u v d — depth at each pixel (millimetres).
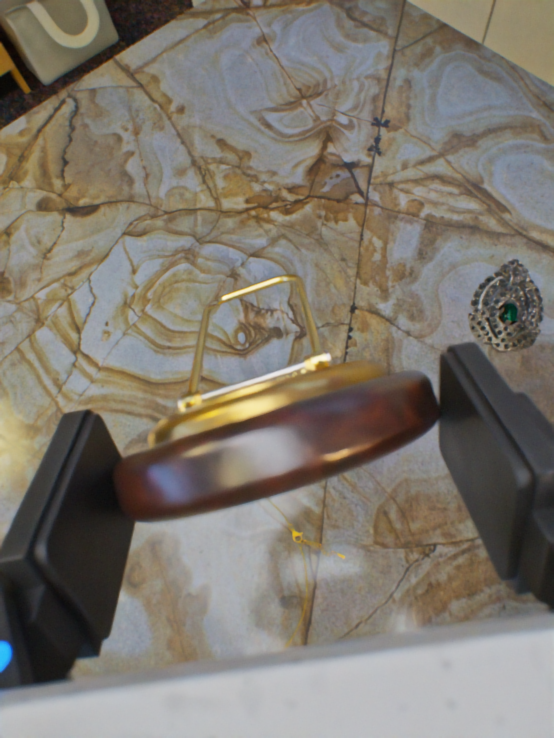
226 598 277
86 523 95
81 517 94
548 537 73
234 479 78
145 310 353
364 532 282
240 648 267
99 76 451
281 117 408
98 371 339
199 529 293
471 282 333
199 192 387
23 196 406
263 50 440
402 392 90
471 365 97
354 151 386
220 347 335
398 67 415
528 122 379
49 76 1627
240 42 448
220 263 361
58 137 427
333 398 82
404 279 340
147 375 334
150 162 405
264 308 343
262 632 269
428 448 296
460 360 99
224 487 78
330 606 270
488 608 261
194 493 80
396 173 374
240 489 78
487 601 263
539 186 356
